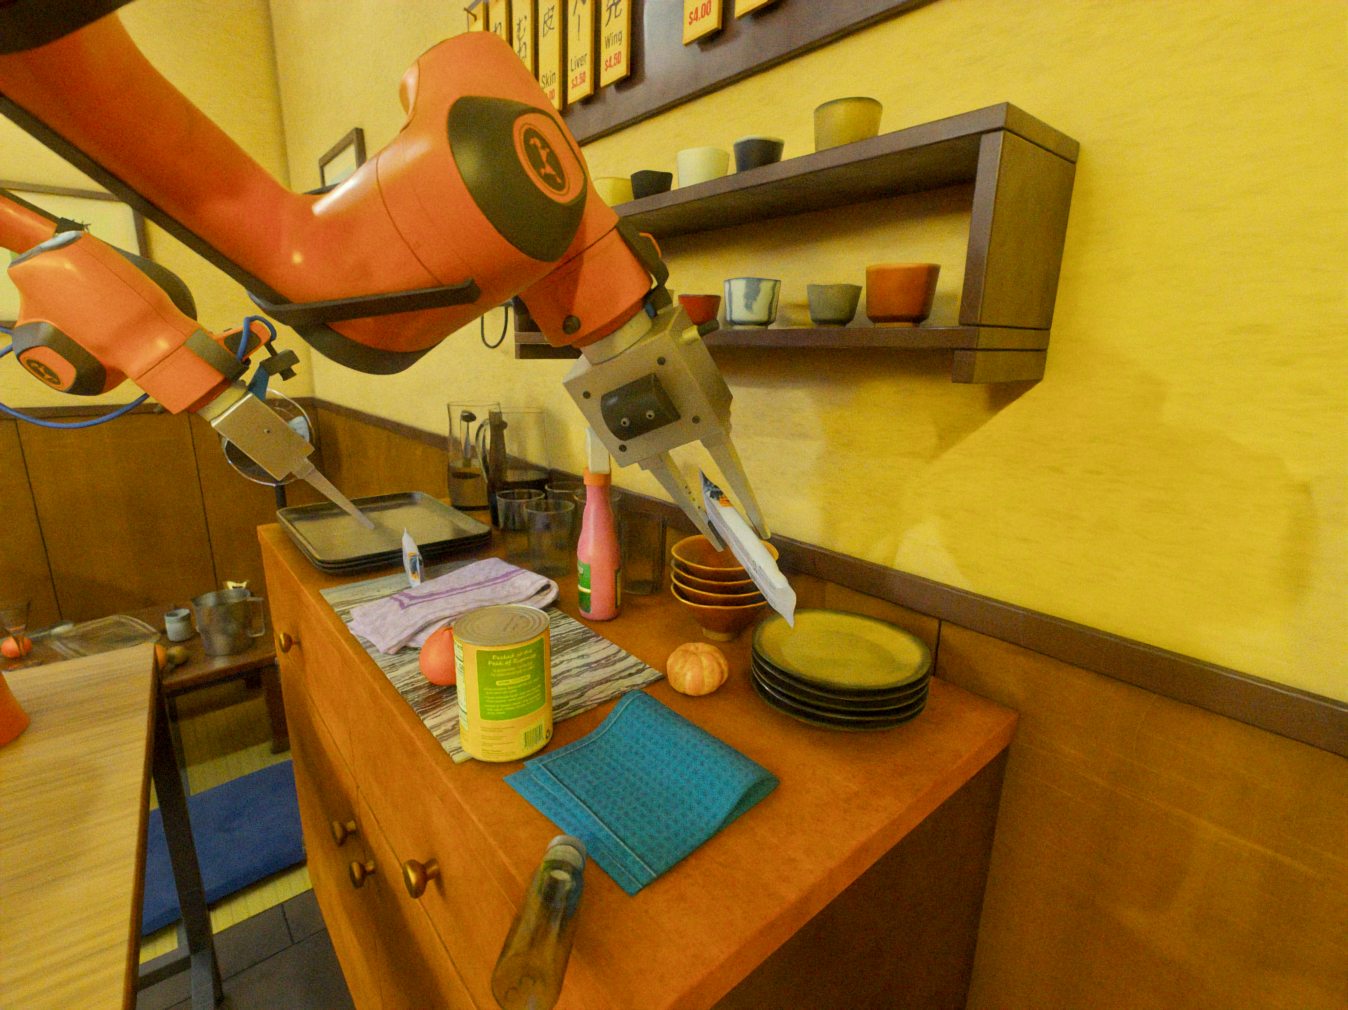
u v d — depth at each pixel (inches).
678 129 32.17
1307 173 15.82
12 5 8.17
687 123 31.63
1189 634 19.01
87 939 20.08
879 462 26.15
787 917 15.11
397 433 72.19
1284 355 16.60
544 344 38.62
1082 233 19.62
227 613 67.58
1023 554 22.33
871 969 19.38
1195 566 18.67
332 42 71.24
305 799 46.70
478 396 55.14
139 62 10.83
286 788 64.39
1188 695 18.86
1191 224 17.64
